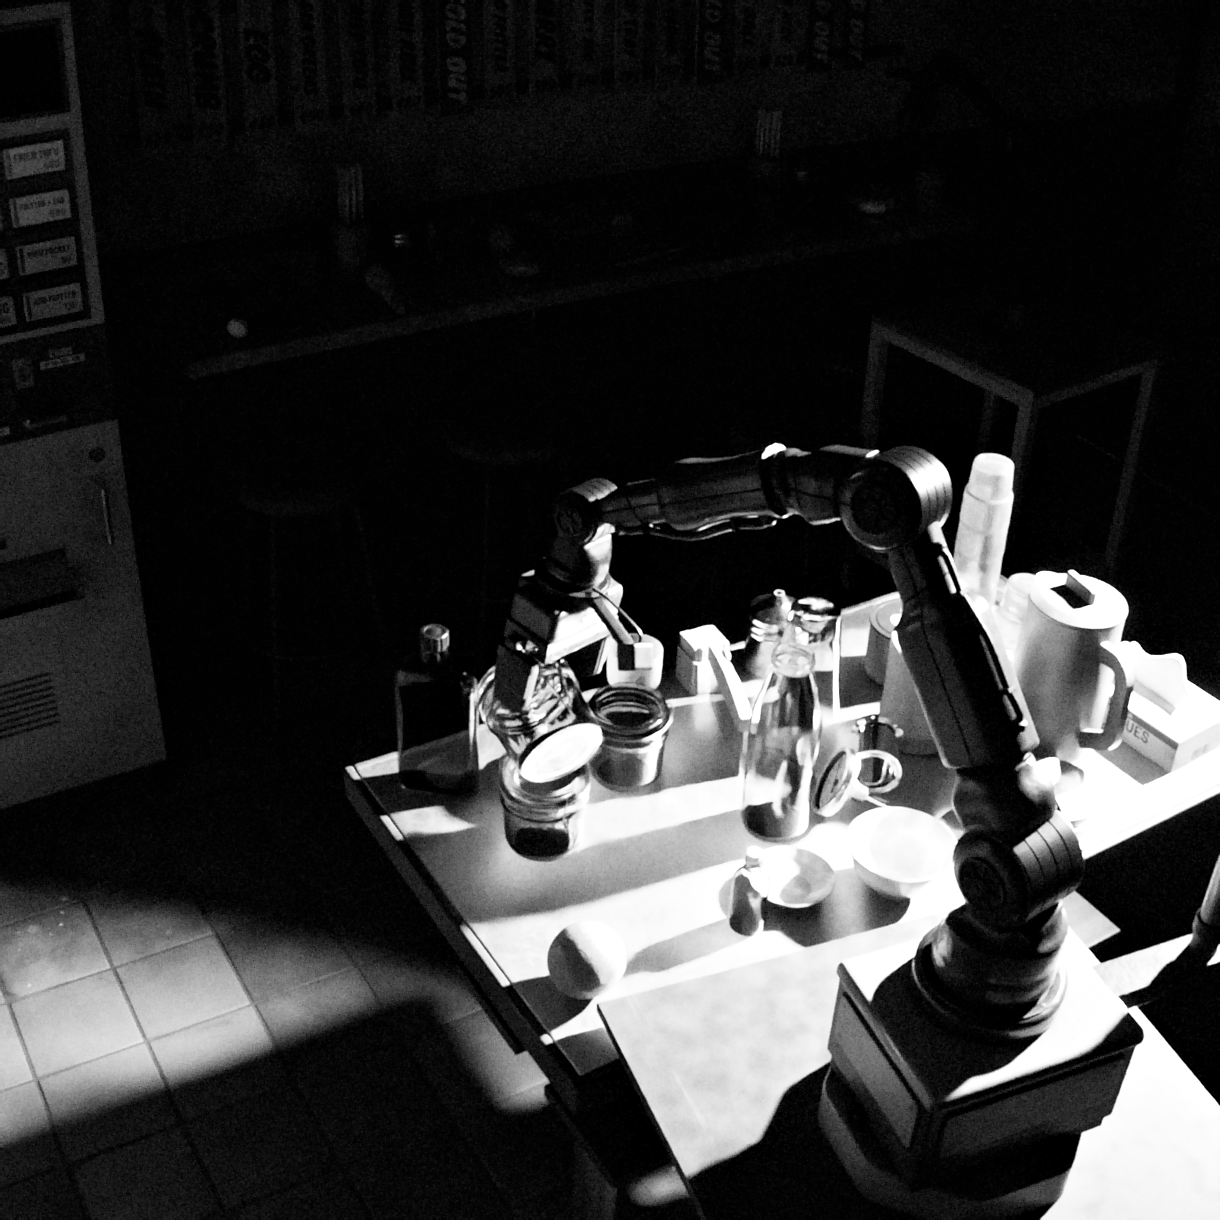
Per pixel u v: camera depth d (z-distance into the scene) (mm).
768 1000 1502
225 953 2833
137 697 3039
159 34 2776
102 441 2741
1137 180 4350
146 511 3279
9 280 2506
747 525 1266
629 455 3887
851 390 4168
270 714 3453
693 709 1952
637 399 3813
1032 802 1160
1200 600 3957
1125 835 1764
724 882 1689
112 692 3003
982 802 1173
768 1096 1401
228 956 2827
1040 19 3870
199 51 2829
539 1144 2491
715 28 3363
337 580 3621
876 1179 1285
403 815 1768
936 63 3443
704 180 3573
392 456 3534
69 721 2983
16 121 2387
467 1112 2543
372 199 3197
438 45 3070
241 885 2986
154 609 3405
